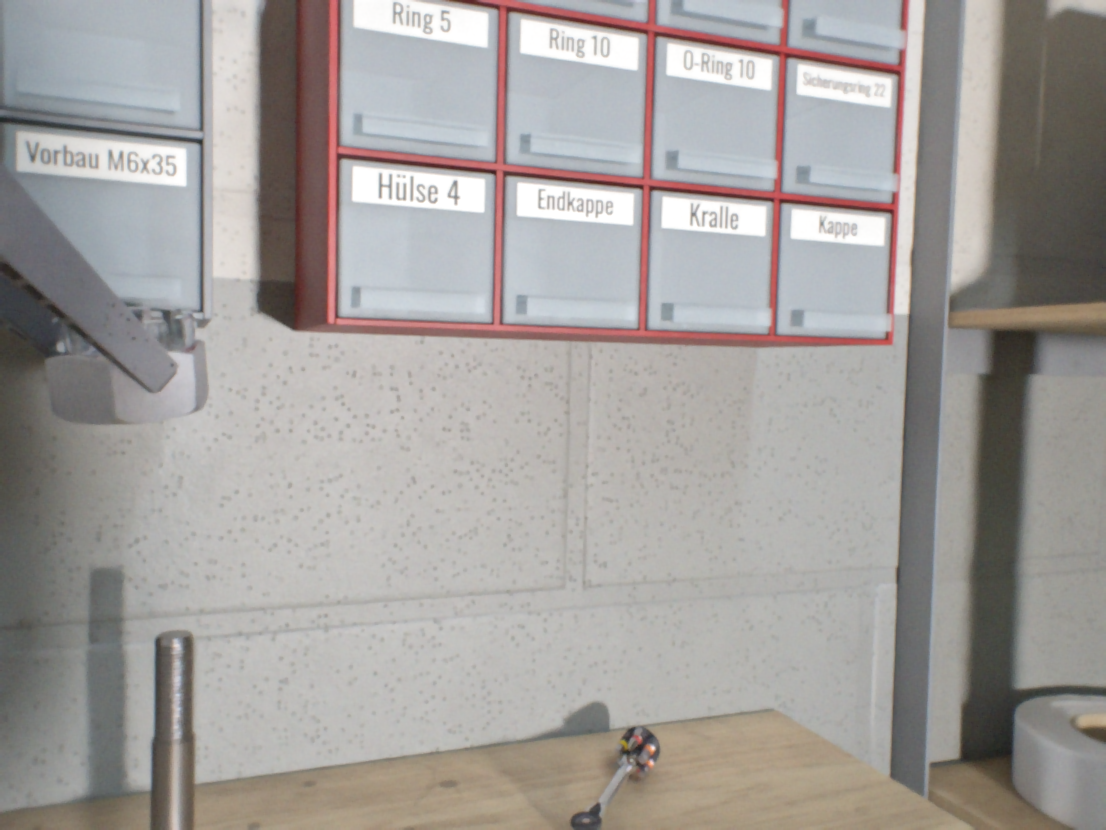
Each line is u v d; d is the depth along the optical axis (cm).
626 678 66.4
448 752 61.4
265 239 55.9
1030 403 78.5
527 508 63.0
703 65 50.1
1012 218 76.6
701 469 67.6
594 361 64.1
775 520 70.2
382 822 52.0
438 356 60.1
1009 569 79.0
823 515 71.7
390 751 60.5
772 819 53.4
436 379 60.2
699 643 68.4
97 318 28.6
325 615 58.7
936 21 71.0
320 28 45.9
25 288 28.0
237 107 54.9
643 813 53.7
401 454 59.6
